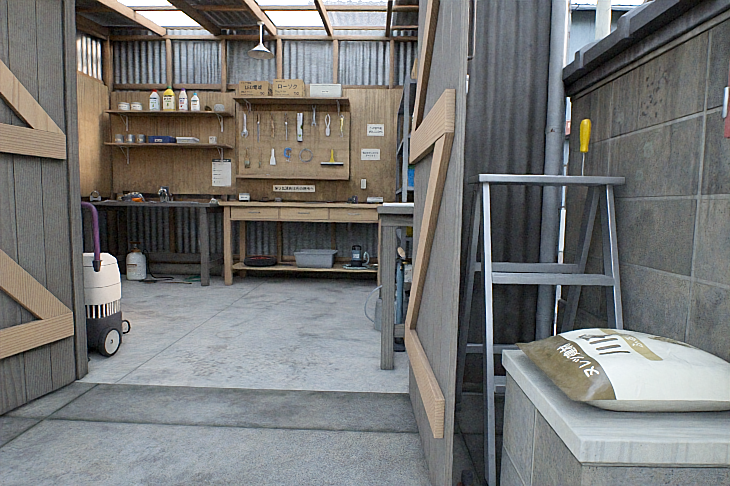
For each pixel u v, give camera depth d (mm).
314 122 4360
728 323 885
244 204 3922
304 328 2673
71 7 1740
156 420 1500
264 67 4479
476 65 1653
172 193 4536
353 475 1216
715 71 930
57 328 1663
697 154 983
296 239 4629
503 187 1687
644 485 649
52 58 1622
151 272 4617
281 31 4454
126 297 3439
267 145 4436
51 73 1621
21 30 1499
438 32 1177
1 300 1469
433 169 1100
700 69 976
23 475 1173
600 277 1206
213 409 1592
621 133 1298
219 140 4475
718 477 645
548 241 1626
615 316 1195
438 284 1119
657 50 1123
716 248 923
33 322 1566
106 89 4405
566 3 1550
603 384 709
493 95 1660
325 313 3055
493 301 1737
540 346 908
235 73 4494
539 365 841
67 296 1729
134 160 4516
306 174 4452
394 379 1905
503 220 1697
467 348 1542
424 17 1458
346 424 1503
